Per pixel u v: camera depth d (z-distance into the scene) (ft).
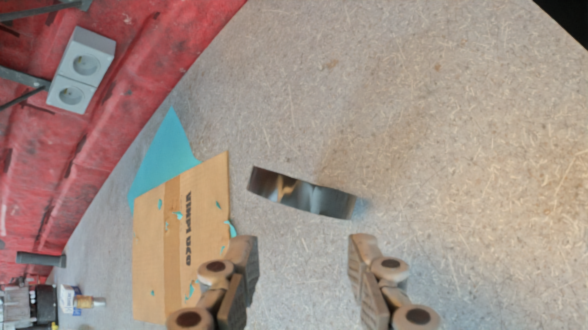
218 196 1.268
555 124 0.563
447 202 0.703
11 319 2.555
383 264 0.388
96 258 2.202
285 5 1.269
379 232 0.805
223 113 1.386
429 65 0.799
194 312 0.305
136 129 2.091
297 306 0.922
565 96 0.554
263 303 1.012
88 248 2.389
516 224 0.587
